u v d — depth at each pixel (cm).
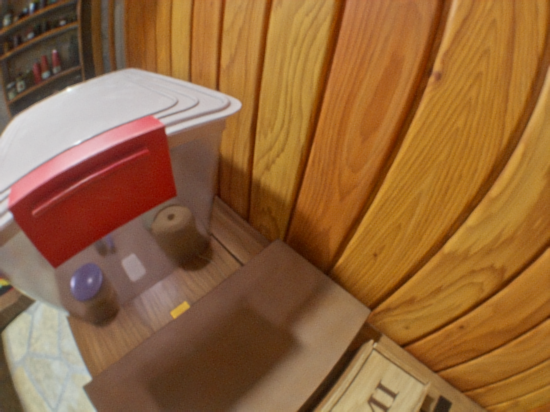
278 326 25.3
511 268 13.2
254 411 18.0
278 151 29.4
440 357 24.4
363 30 14.0
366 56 15.4
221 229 41.5
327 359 23.0
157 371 19.1
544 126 6.7
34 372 35.0
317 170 26.5
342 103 19.8
